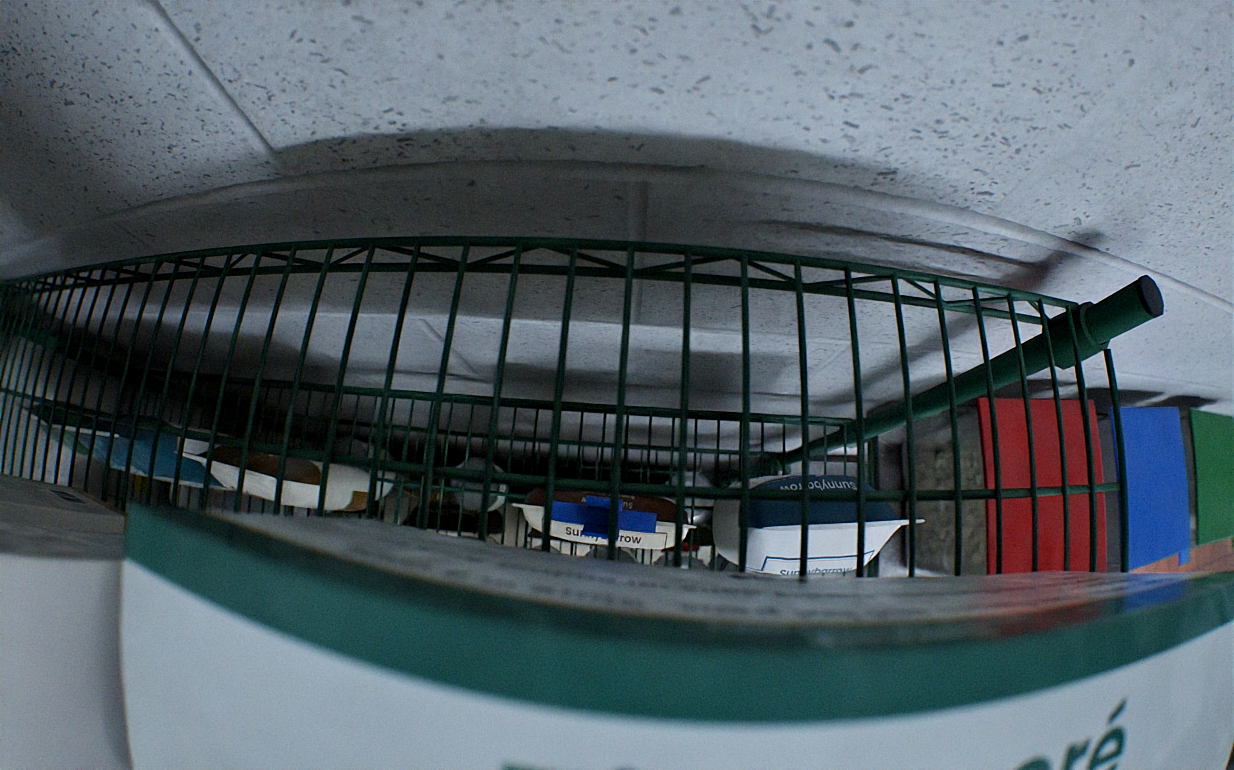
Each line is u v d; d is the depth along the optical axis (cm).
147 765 5.3
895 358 44.4
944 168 18.9
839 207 23.3
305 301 39.1
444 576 9.6
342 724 6.2
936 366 45.6
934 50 13.1
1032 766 5.7
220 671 6.2
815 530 35.1
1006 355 29.9
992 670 6.4
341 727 6.1
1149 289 17.1
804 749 6.2
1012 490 19.8
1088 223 19.5
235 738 5.9
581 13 13.8
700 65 15.8
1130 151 13.7
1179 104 10.0
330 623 6.6
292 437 114.8
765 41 14.4
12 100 9.3
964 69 13.4
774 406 67.0
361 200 24.6
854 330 21.4
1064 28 10.0
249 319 44.0
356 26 13.5
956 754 6.0
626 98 17.8
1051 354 21.3
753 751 6.2
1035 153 16.3
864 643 7.1
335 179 22.6
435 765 6.1
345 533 12.6
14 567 5.3
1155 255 19.9
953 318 34.2
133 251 27.9
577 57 15.8
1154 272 21.6
